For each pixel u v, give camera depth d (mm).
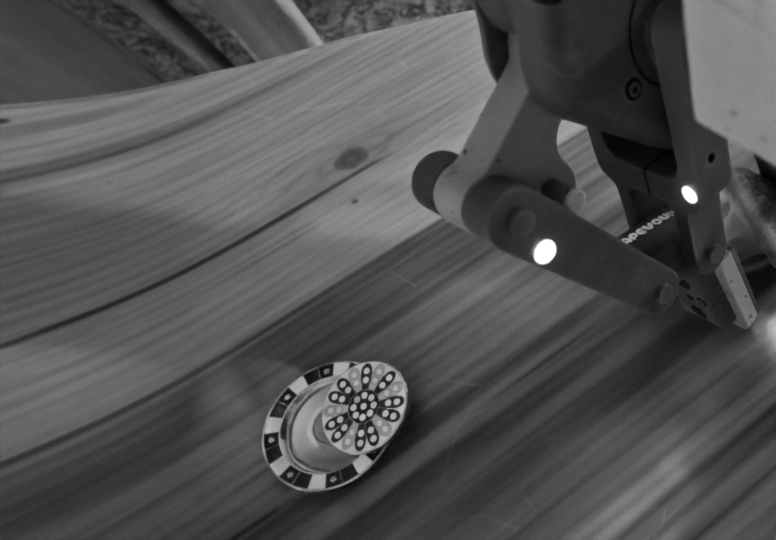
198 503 187
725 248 167
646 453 193
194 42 447
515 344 207
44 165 231
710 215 156
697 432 196
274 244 220
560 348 206
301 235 222
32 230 221
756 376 203
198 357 204
